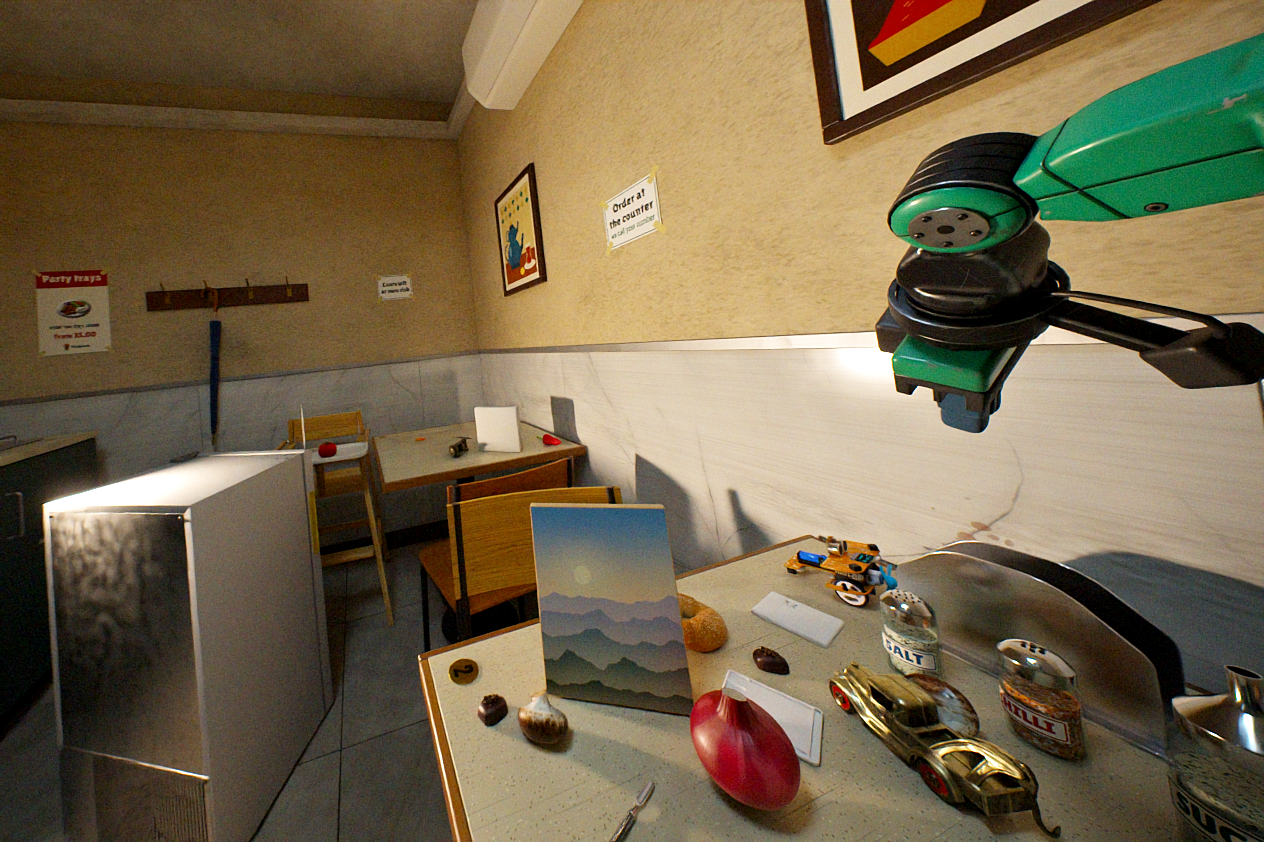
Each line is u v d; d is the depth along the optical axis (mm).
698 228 871
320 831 942
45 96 1964
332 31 1880
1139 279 391
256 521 1048
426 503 2329
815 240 657
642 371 1082
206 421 2060
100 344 1958
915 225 180
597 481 1340
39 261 1917
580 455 1430
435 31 1942
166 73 2036
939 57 495
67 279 1939
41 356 1894
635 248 1065
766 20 699
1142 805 294
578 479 1459
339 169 2315
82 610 950
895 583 505
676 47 884
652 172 980
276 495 1130
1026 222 159
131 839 903
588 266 1279
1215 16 347
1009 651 347
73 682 956
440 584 1142
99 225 1990
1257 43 114
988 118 473
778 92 691
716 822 310
